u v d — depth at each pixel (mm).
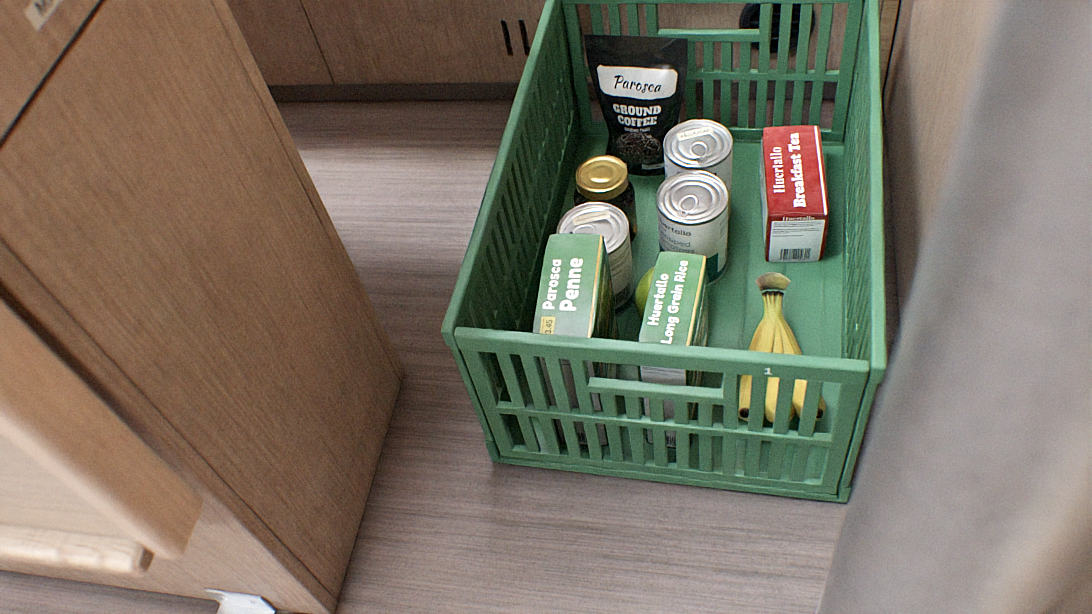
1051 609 466
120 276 546
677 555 854
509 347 747
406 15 1187
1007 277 215
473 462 946
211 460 652
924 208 860
